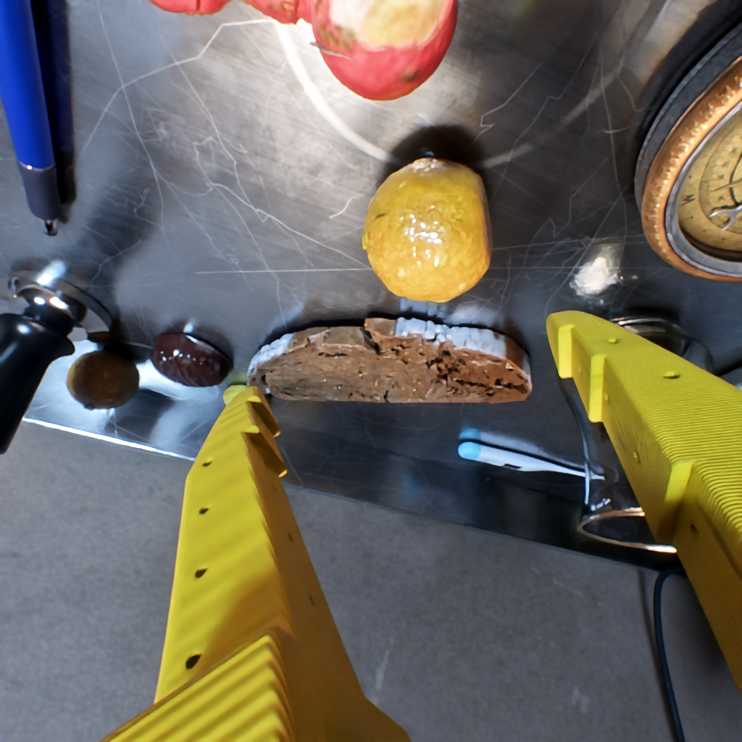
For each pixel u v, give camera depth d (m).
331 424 0.342
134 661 0.282
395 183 0.117
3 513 0.301
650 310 0.174
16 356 0.212
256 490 0.056
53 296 0.222
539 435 0.296
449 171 0.113
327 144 0.134
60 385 0.321
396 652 0.331
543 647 0.367
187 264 0.197
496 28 0.102
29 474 0.317
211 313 0.230
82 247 0.199
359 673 0.317
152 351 0.258
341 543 0.360
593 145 0.121
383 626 0.338
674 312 0.173
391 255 0.118
